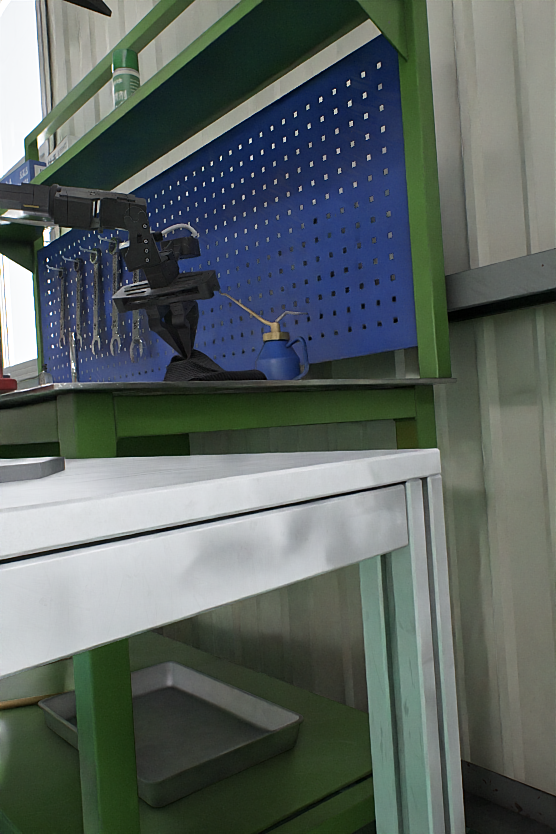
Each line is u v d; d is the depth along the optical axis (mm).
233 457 496
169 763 1193
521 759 1331
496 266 1141
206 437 2119
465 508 1408
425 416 1182
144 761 1206
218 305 1666
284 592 1854
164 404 864
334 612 1694
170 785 1059
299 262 1437
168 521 273
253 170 1540
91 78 2106
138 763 1200
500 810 1335
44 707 1351
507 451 1329
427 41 1195
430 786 404
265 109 1499
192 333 1010
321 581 1749
